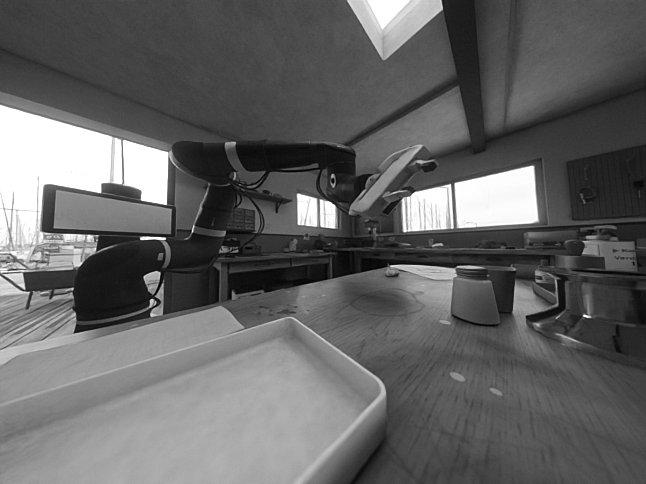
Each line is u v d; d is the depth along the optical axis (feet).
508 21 2.806
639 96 4.090
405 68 3.536
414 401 0.396
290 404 0.384
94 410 0.369
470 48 2.907
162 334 0.709
